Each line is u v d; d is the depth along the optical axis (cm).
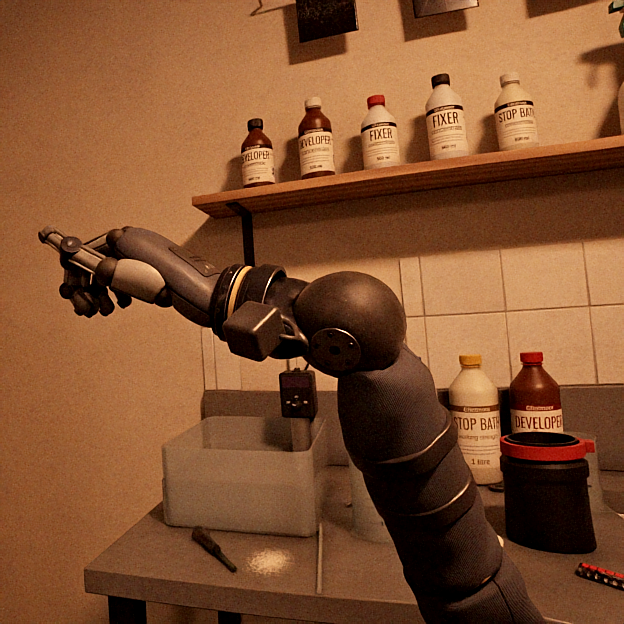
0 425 156.3
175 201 139.6
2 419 156.1
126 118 145.9
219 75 136.8
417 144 119.1
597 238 105.5
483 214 113.7
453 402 103.2
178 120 140.3
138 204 143.4
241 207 122.0
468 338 113.2
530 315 109.0
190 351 136.1
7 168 159.7
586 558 67.7
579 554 68.7
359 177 106.2
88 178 149.5
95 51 150.4
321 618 63.7
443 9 113.2
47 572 148.3
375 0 123.6
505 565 38.8
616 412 101.3
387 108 121.7
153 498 138.0
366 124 112.3
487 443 98.9
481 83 114.7
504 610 37.8
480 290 112.8
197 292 39.5
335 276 36.6
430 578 38.6
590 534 69.4
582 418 103.3
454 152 105.2
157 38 143.6
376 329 33.9
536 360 98.4
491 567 37.8
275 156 130.5
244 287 38.1
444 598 38.9
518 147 101.1
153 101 143.2
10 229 158.3
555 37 109.7
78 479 146.1
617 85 105.5
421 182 110.1
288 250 128.3
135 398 141.1
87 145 150.0
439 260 115.9
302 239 127.2
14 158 158.9
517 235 111.1
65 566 146.4
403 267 118.5
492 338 111.5
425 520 36.7
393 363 36.2
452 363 114.1
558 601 58.3
